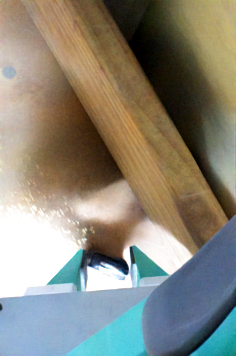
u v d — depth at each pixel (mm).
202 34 207
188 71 239
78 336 137
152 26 248
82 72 242
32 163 274
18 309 157
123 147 250
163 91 284
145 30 258
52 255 273
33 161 275
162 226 269
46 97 280
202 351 56
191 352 58
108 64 207
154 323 68
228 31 188
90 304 161
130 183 283
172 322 66
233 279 64
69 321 148
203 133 265
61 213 277
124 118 218
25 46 279
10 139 272
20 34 278
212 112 241
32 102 277
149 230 294
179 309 69
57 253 275
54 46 266
